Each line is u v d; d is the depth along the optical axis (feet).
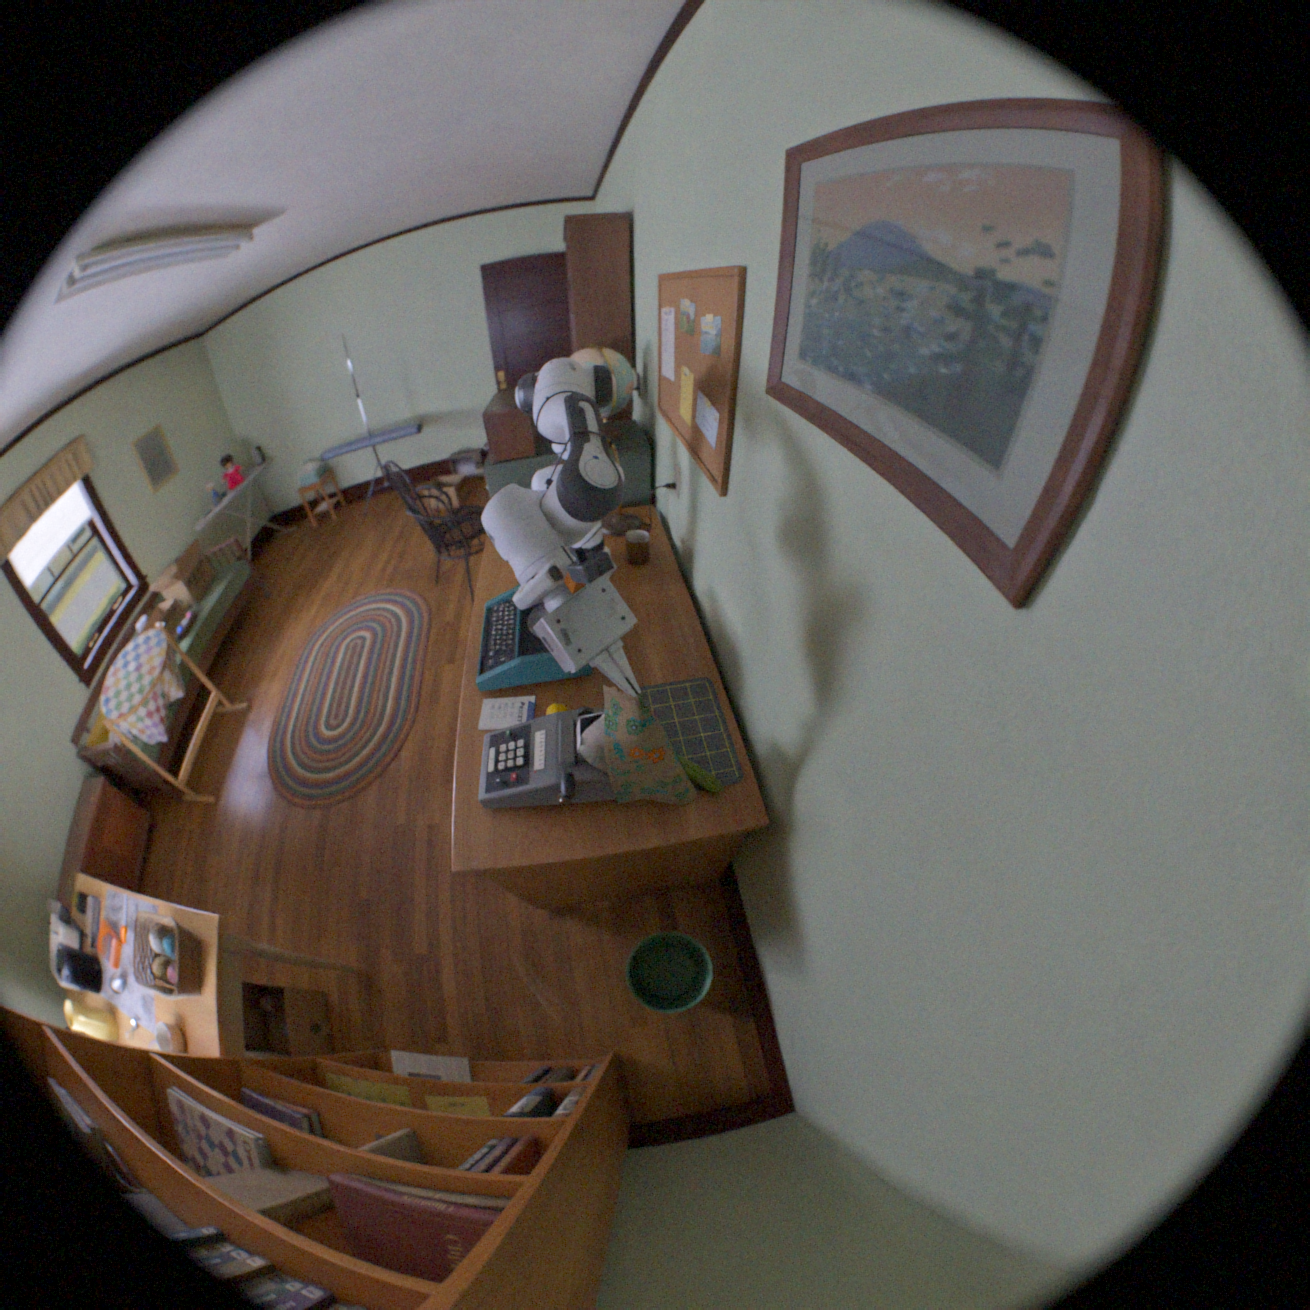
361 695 6.505
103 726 3.529
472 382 9.997
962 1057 0.900
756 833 3.390
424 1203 0.566
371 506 11.239
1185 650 0.367
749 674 3.078
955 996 1.031
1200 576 0.305
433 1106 2.055
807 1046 2.427
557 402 1.967
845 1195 1.048
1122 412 0.364
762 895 3.384
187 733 5.749
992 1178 0.437
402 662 6.962
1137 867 0.459
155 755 4.217
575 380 2.090
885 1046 1.426
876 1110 1.369
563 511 1.873
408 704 6.387
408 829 5.087
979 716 1.022
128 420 3.267
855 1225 0.729
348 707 6.320
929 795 1.279
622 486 1.883
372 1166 0.699
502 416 4.220
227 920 3.697
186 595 5.882
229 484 7.577
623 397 4.528
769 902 3.206
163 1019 1.095
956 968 1.058
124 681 3.266
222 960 1.861
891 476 1.145
